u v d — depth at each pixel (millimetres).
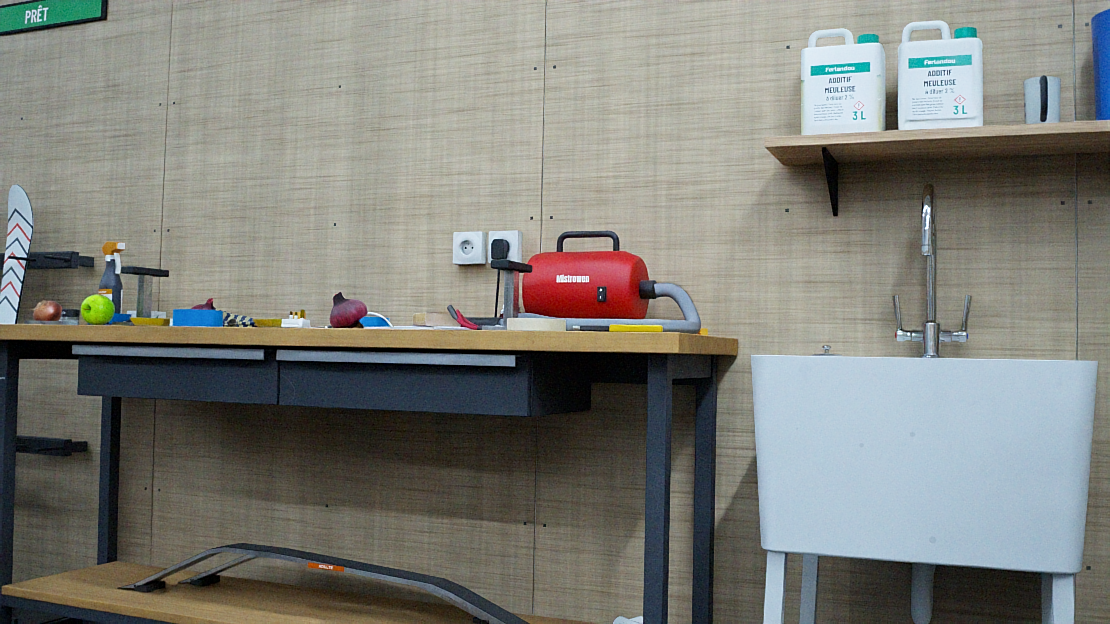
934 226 2237
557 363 2308
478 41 2745
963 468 1706
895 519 1747
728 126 2485
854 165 2372
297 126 2944
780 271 2423
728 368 2457
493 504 2662
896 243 2330
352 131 2875
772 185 2440
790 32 2441
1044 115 2065
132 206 3156
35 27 3343
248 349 2388
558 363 2314
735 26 2491
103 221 3197
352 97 2881
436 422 2734
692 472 2476
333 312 2370
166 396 2514
